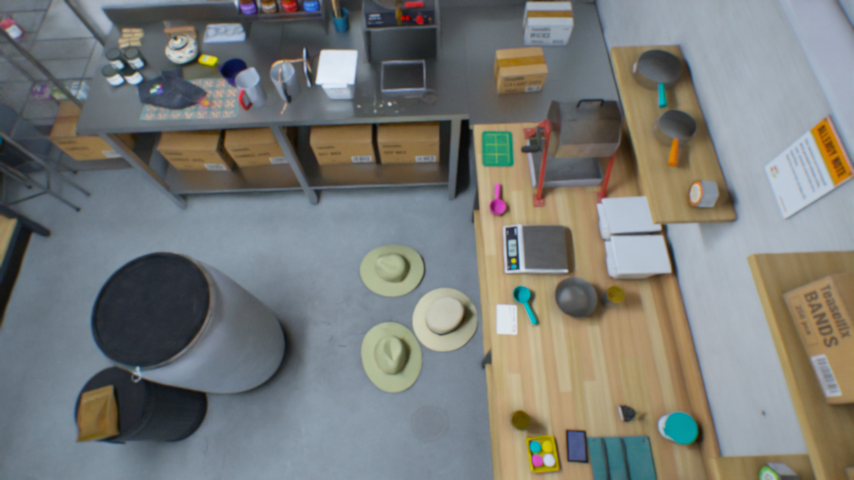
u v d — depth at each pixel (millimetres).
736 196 1277
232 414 2384
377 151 2750
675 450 1450
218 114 2049
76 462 2311
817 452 748
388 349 2352
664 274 1648
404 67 2120
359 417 2360
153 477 2274
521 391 1538
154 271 1700
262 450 2310
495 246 1752
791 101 1068
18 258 2784
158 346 1586
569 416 1501
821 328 773
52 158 3078
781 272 874
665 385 1530
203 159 2617
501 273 1707
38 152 2742
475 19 2236
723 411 1360
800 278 868
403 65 2126
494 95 2044
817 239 1008
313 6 2098
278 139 2229
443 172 2677
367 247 2742
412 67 2119
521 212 1806
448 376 2429
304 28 2248
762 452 1198
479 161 1907
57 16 2278
